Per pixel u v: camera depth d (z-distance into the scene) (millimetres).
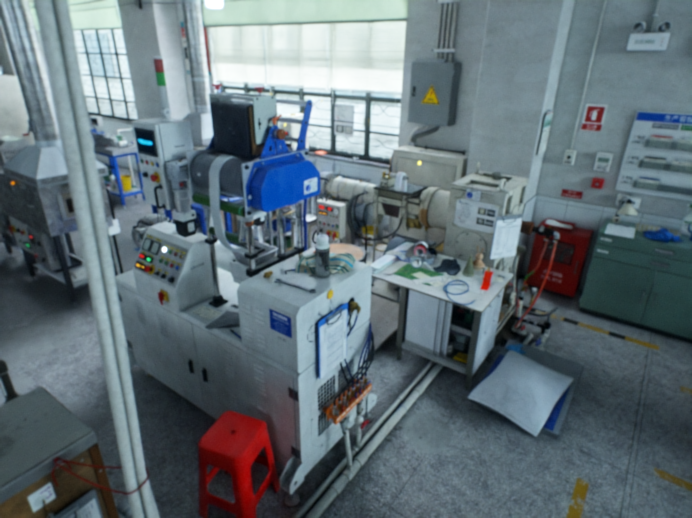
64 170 3615
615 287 3844
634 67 3651
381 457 2592
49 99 3569
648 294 3713
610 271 3826
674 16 3413
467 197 3262
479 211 3244
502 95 3954
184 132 2344
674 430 2824
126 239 5554
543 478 2483
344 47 5195
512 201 3266
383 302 3965
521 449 2663
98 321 914
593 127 3951
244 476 2061
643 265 3665
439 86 4463
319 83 5568
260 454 2600
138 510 1124
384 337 3471
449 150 4705
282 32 5642
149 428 2770
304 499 2342
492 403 2799
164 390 3081
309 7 5218
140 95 7838
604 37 3702
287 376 2093
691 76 3466
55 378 3183
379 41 4911
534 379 2863
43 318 3892
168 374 2875
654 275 3642
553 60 3674
